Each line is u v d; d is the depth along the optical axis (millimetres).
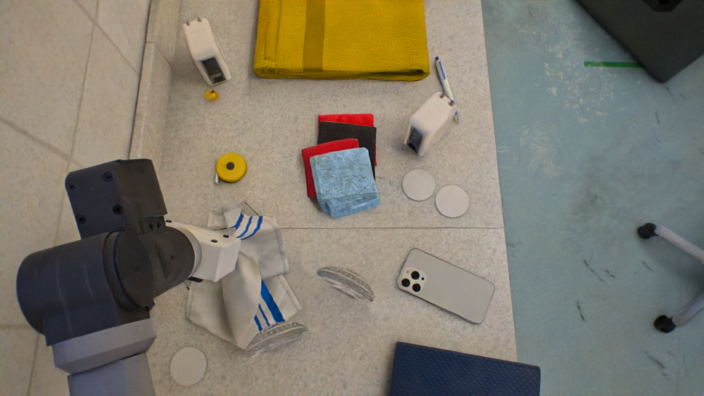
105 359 253
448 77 817
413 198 748
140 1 736
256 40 839
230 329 691
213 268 410
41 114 498
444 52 832
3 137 443
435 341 690
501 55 1862
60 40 532
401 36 799
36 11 491
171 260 350
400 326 696
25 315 254
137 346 265
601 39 1883
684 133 1765
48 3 511
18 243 462
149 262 306
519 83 1825
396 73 811
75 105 560
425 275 708
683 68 1698
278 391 670
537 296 1590
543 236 1650
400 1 819
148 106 721
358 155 730
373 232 737
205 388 671
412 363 653
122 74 676
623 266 1620
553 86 1822
